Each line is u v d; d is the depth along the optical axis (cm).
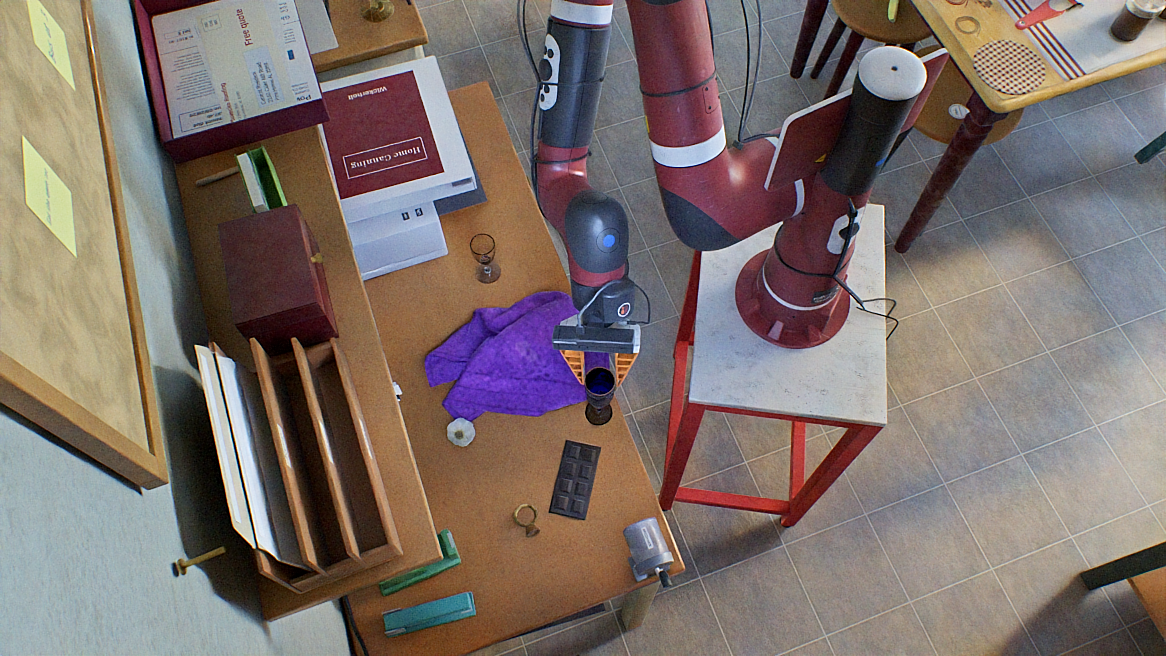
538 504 151.3
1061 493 228.0
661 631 213.4
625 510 150.8
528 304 164.2
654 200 267.7
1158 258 258.5
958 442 234.0
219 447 89.0
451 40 295.9
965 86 228.7
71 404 65.1
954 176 222.7
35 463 62.4
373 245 160.8
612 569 146.5
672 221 133.0
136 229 102.4
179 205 125.4
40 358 64.0
